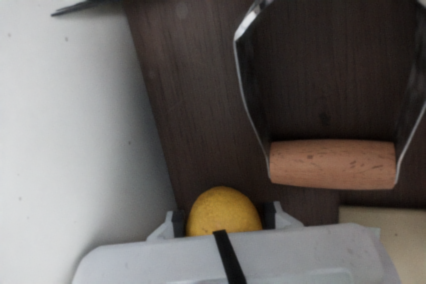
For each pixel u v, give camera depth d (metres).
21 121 0.185
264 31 0.232
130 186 0.277
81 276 0.195
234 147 0.275
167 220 0.254
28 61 0.192
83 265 0.204
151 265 0.198
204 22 0.244
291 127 0.252
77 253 0.218
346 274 0.180
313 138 0.249
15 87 0.182
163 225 0.248
